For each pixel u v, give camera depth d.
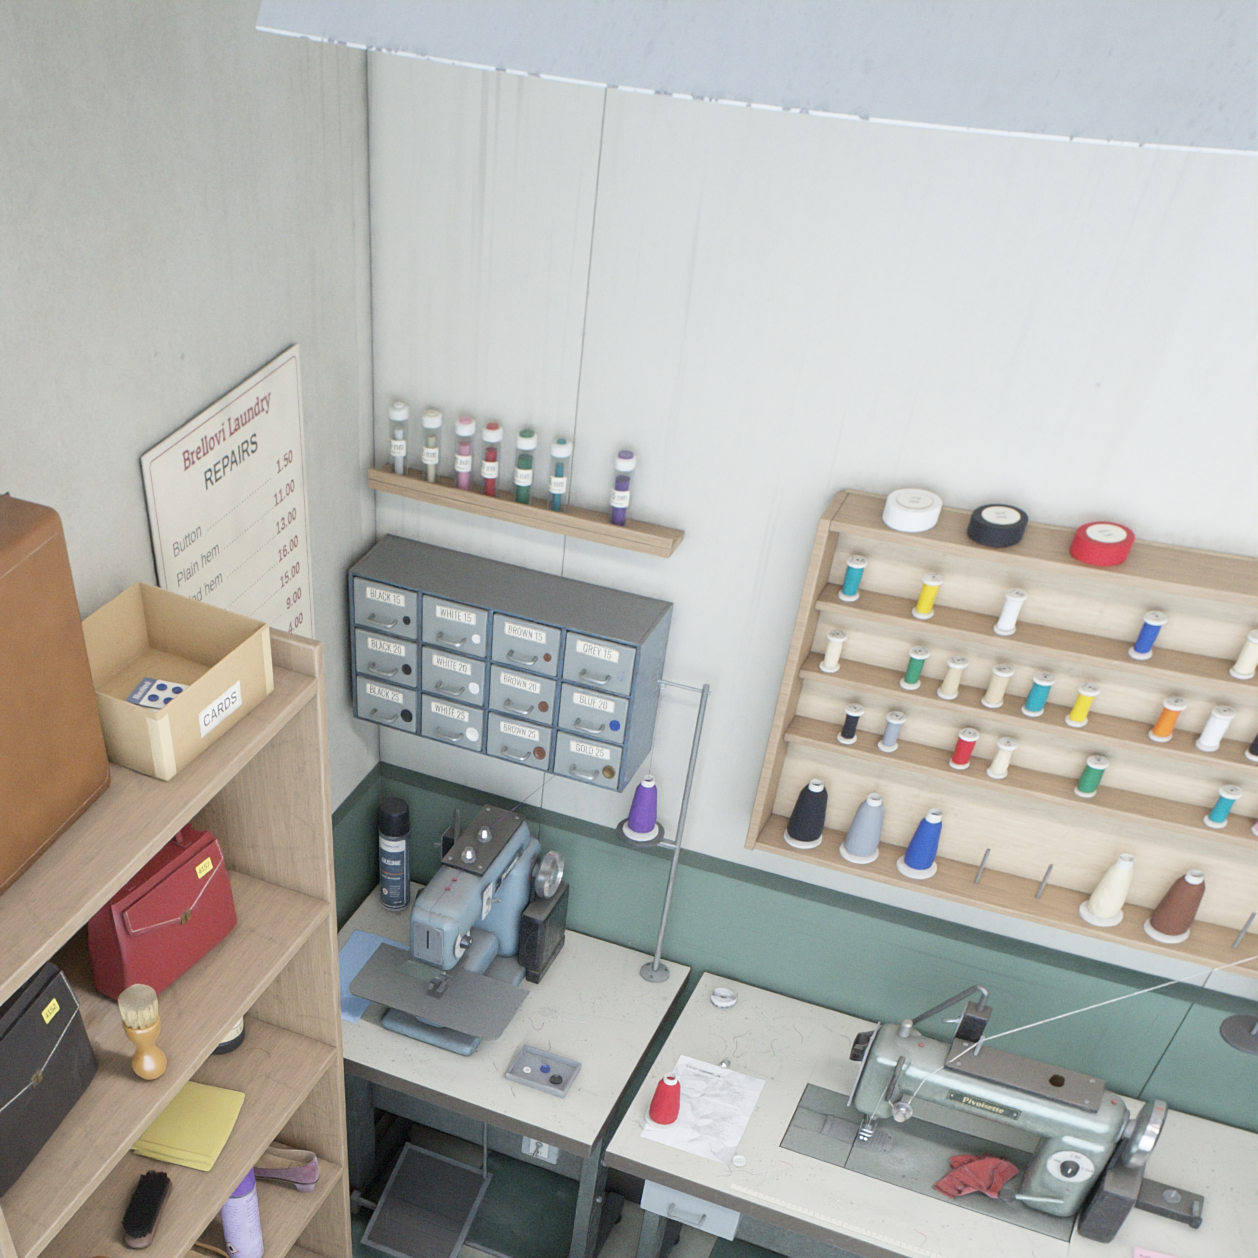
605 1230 3.372
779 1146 2.614
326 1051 2.396
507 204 2.147
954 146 1.888
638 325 2.172
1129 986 2.541
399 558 2.515
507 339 2.267
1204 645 2.121
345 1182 2.673
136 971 1.970
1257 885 2.319
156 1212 2.122
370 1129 3.343
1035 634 2.172
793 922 2.747
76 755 1.641
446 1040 2.729
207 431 2.020
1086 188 1.861
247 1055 2.388
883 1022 2.814
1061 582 2.142
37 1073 1.763
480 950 2.805
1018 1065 2.378
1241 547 2.036
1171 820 2.248
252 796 2.098
